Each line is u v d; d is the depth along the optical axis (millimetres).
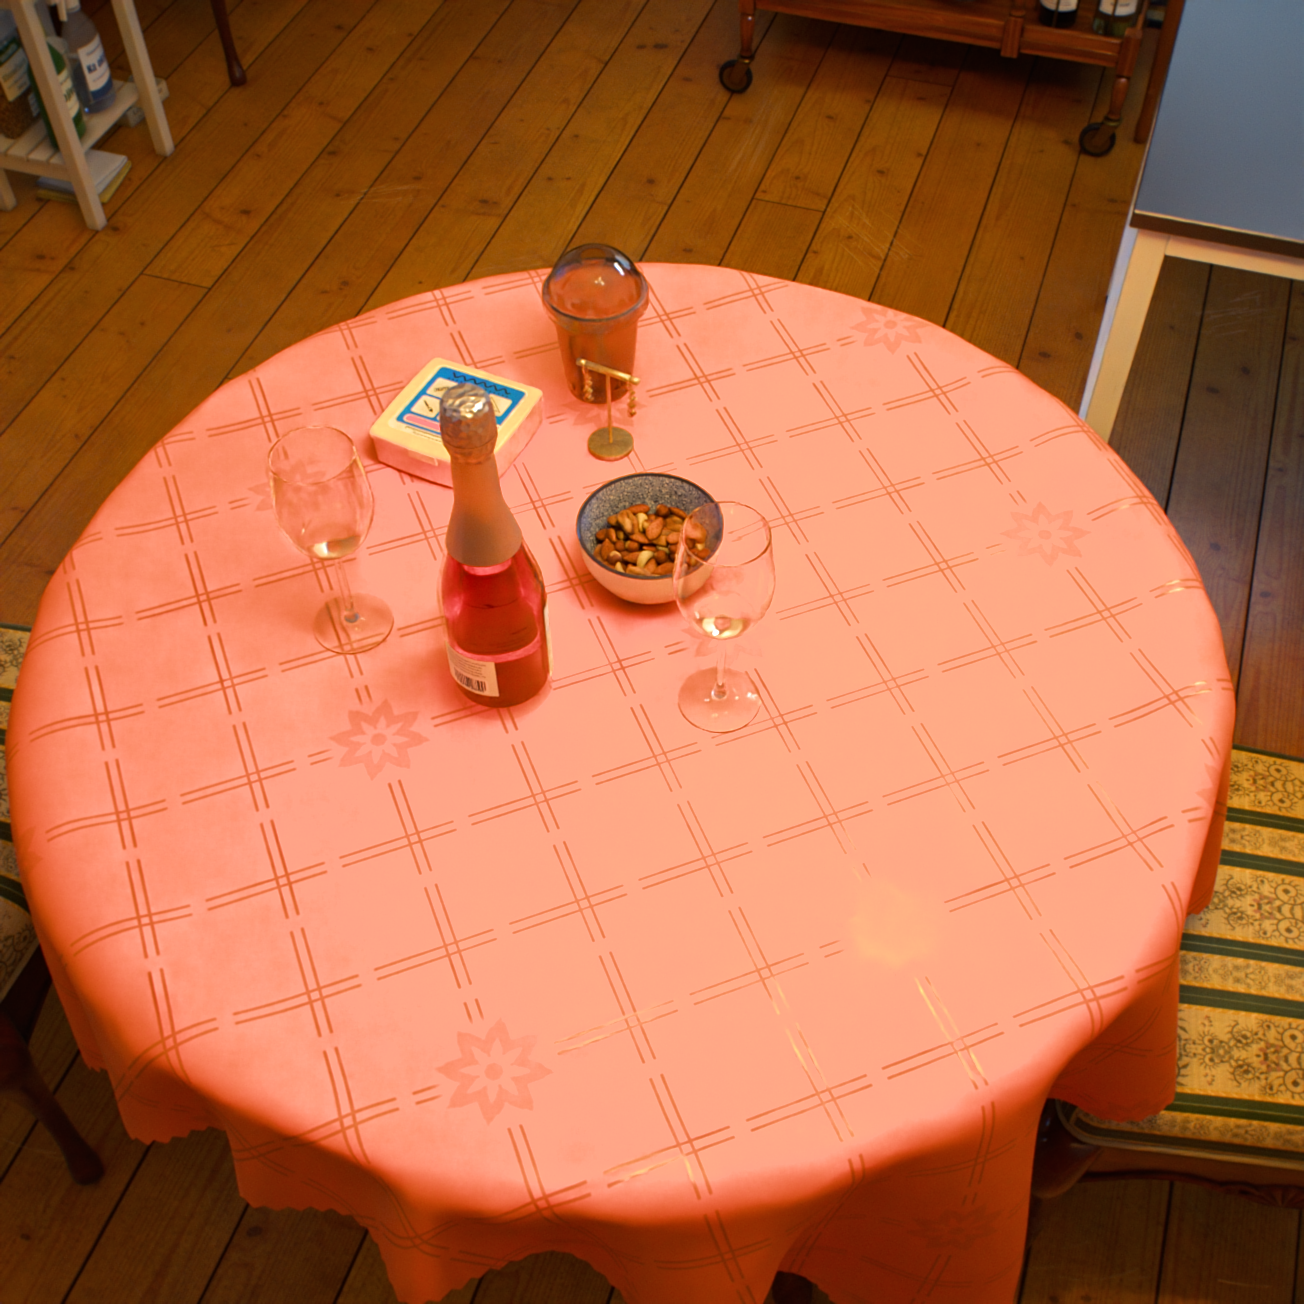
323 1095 1098
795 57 3363
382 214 3019
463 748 1290
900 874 1212
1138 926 1175
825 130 3189
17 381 2722
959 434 1521
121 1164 1850
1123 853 1220
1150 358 2743
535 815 1248
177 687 1331
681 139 3172
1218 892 1539
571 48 3391
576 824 1242
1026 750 1285
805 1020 1136
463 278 2894
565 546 1431
